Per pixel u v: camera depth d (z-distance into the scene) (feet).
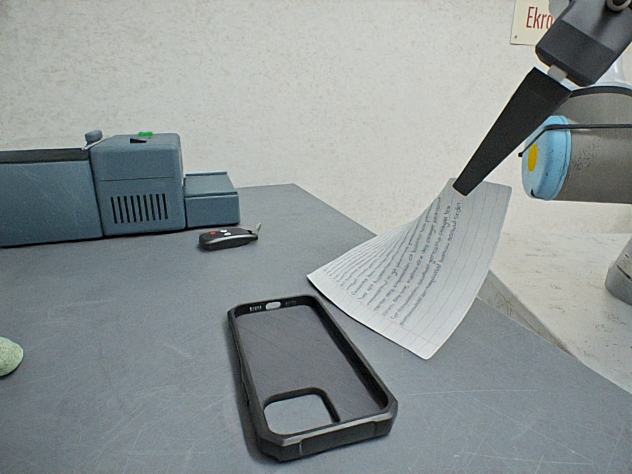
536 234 2.162
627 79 3.748
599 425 0.740
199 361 0.929
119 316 1.119
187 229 1.851
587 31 0.697
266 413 0.776
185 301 1.202
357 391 0.806
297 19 2.564
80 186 1.612
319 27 2.627
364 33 2.743
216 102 2.550
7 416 0.763
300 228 1.862
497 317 1.111
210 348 0.978
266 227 1.877
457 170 3.376
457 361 0.927
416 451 0.691
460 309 0.995
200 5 2.351
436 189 3.361
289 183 2.891
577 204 4.035
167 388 0.842
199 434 0.727
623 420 0.751
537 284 1.587
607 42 0.690
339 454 0.686
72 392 0.829
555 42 0.718
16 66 2.136
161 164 1.674
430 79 3.026
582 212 4.100
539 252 1.912
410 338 0.995
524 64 3.283
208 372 0.892
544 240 2.071
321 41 2.659
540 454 0.682
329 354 0.926
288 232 1.808
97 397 0.815
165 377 0.876
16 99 2.181
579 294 1.504
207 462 0.671
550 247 1.975
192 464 0.667
